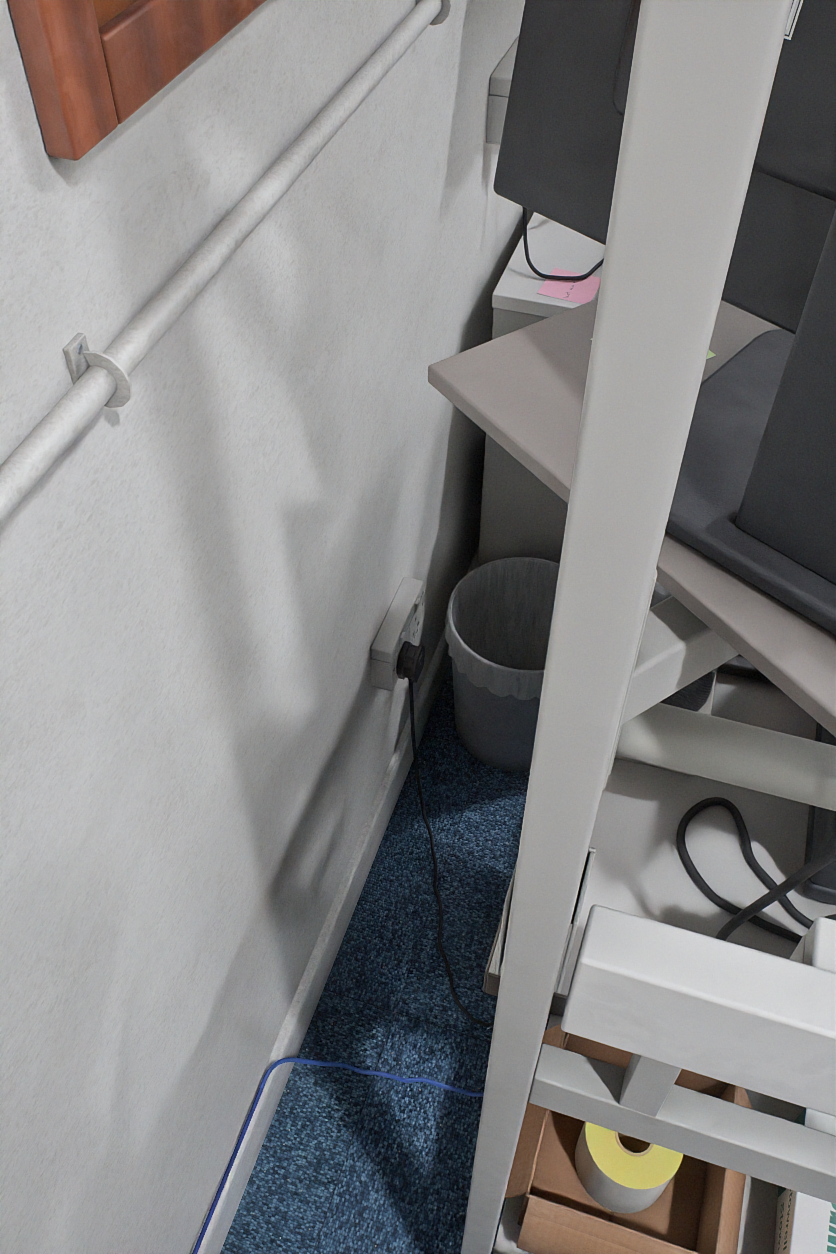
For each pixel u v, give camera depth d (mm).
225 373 813
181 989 1042
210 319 768
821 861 529
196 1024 1112
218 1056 1215
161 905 940
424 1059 1537
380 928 1672
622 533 322
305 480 1044
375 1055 1541
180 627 842
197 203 710
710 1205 1151
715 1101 677
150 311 651
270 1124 1478
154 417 722
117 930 861
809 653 449
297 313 924
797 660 446
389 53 930
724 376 557
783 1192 1197
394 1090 1509
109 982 870
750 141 231
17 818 672
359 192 1001
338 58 880
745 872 741
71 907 773
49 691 674
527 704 1701
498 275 1694
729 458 513
